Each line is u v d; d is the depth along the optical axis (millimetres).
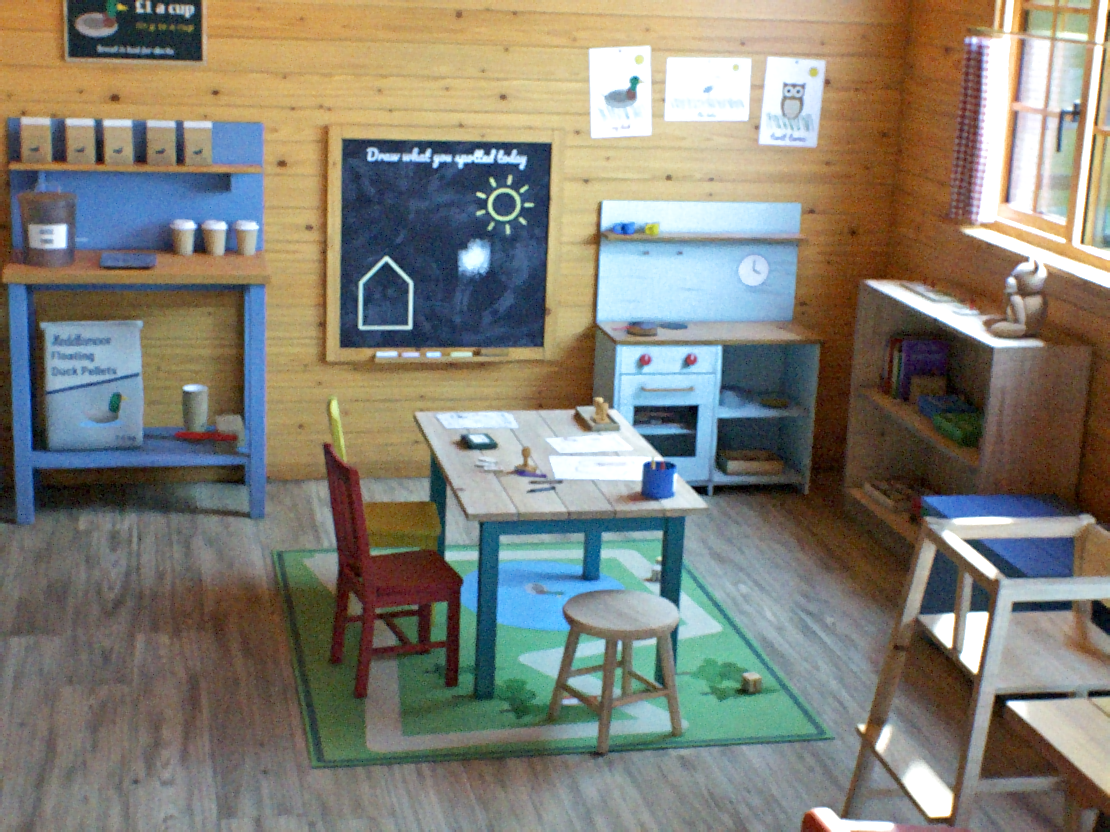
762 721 4380
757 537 5783
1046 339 5063
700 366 6067
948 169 5939
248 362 5987
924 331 5960
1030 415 5020
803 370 6262
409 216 6026
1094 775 2447
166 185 5823
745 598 5229
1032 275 5019
